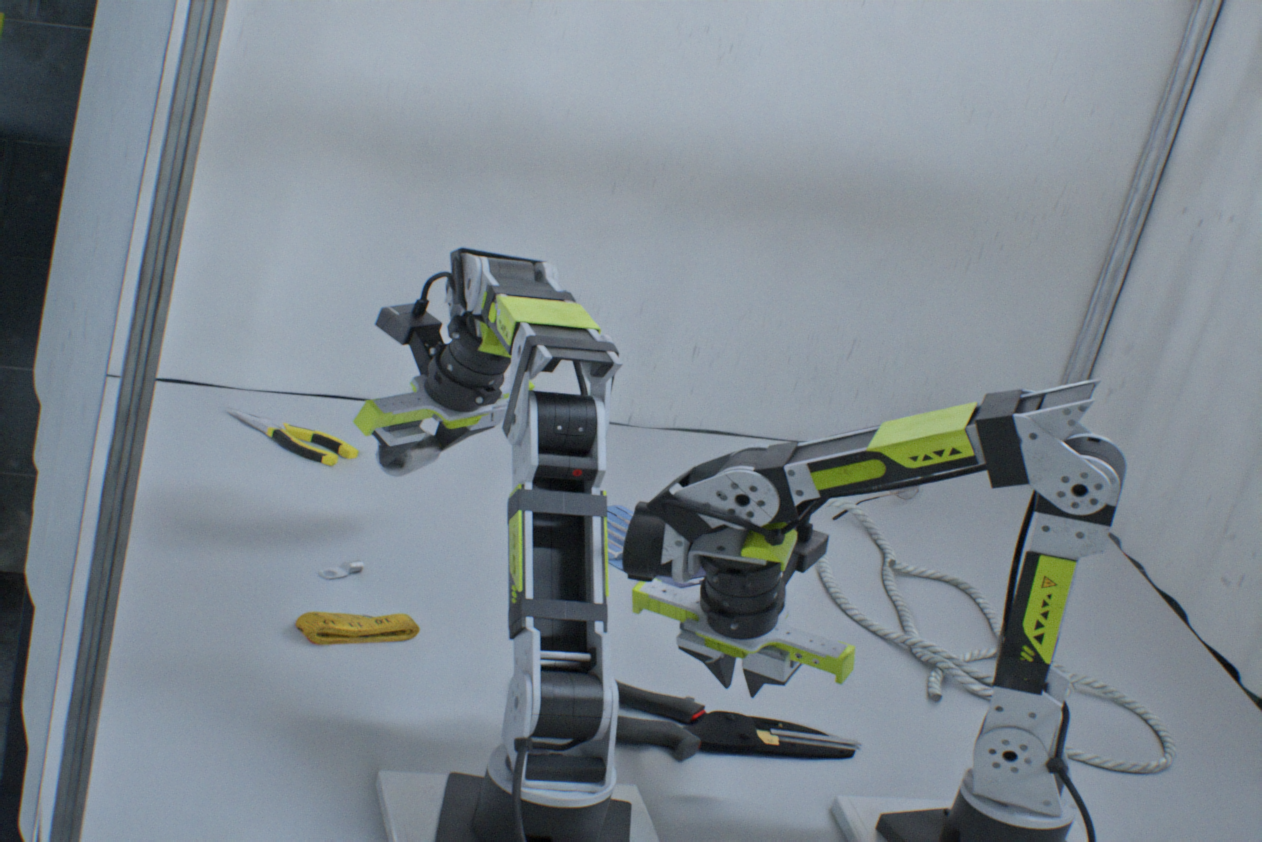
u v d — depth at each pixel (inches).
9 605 143.61
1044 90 104.46
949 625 94.94
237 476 95.49
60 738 74.30
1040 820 73.82
